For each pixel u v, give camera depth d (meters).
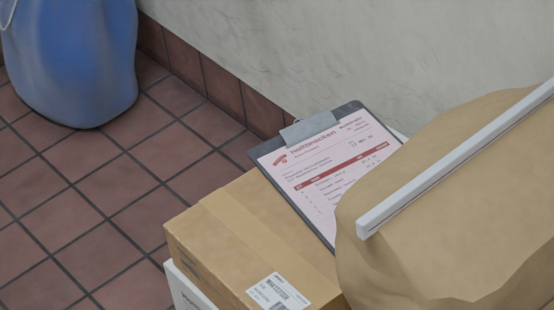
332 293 1.769
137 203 2.535
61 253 2.448
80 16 2.534
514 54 1.756
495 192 1.452
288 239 1.864
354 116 2.027
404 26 1.956
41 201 2.576
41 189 2.605
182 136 2.682
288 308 1.756
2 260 2.452
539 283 1.471
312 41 2.231
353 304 1.550
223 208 1.933
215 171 2.581
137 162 2.634
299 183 1.920
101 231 2.483
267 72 2.448
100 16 2.587
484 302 1.396
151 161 2.631
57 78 2.552
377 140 1.974
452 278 1.391
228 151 2.625
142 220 2.494
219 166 2.592
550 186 1.472
